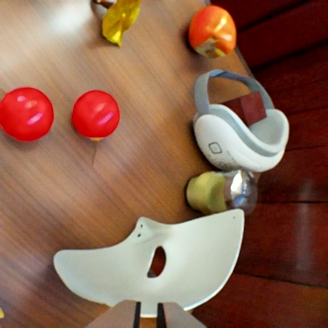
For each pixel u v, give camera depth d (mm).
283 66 888
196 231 290
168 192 379
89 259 281
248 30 919
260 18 865
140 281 255
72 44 303
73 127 298
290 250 367
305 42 843
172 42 412
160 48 395
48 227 269
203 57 458
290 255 361
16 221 249
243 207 336
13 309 234
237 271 400
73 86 301
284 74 833
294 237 379
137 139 353
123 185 334
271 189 488
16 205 250
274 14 861
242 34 938
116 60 342
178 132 402
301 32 826
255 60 982
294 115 623
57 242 273
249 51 968
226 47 404
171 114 396
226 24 386
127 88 350
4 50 251
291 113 639
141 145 357
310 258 337
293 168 492
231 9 886
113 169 327
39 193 267
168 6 415
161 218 367
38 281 255
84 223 296
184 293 224
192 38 406
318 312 275
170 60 406
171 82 402
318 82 667
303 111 614
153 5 394
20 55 263
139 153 353
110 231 316
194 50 444
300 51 883
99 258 287
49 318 256
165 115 388
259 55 960
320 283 301
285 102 695
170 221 376
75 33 307
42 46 279
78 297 280
